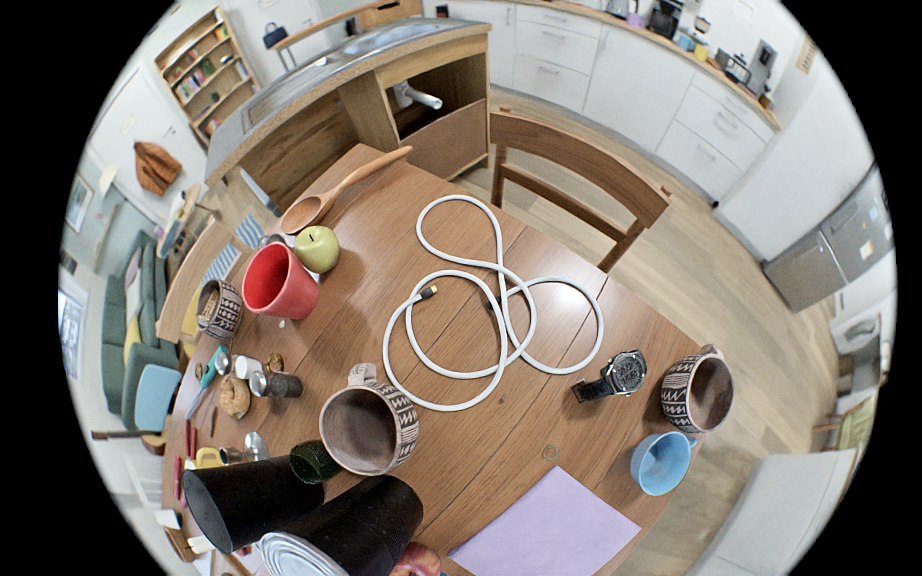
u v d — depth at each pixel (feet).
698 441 0.852
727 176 3.347
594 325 1.109
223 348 1.084
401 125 4.399
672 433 0.734
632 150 4.892
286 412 1.000
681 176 4.466
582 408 0.984
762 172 2.376
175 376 1.316
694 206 4.297
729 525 1.689
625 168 1.215
